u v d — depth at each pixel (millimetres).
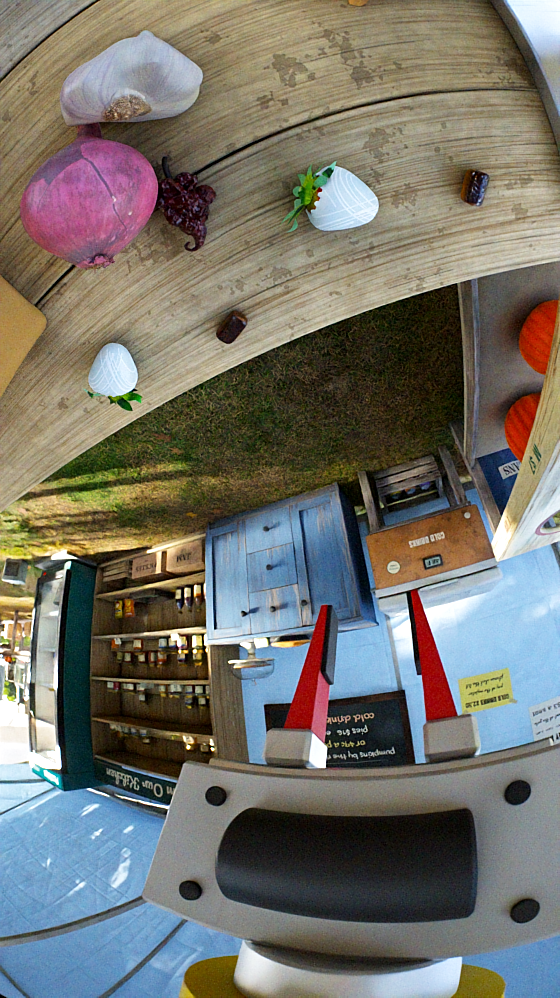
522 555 1681
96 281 178
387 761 1454
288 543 1847
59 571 2368
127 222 112
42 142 81
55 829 1320
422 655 97
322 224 149
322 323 241
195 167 127
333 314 235
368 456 1726
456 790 51
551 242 166
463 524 1483
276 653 2051
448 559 1447
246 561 1908
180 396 1218
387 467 1822
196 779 71
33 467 337
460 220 164
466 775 53
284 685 1932
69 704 1876
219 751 1539
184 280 194
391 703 1606
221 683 1811
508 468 1517
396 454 1720
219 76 78
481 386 993
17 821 1267
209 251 179
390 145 122
